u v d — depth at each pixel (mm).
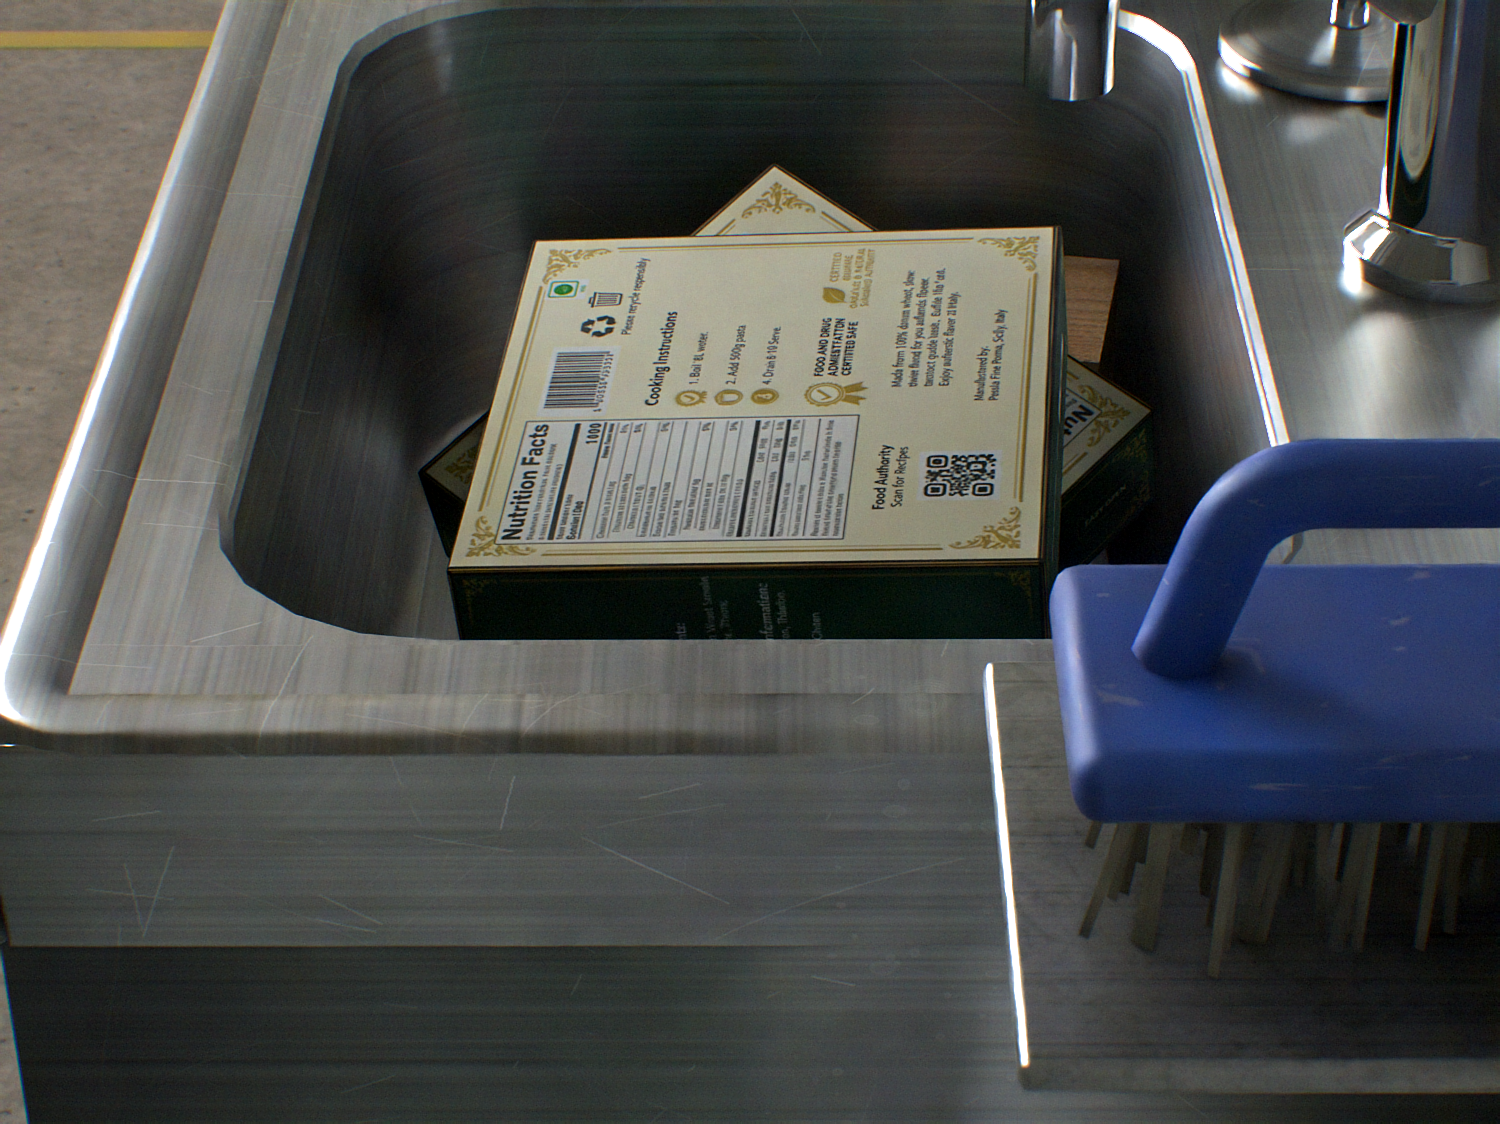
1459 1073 505
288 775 637
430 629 892
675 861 647
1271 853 523
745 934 657
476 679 653
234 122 868
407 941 658
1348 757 508
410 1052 676
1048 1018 514
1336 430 732
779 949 661
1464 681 524
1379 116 867
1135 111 929
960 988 666
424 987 667
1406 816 511
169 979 666
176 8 3162
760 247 824
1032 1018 514
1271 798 509
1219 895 519
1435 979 521
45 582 681
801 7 940
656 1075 678
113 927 657
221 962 664
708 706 642
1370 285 789
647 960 663
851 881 650
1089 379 835
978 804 640
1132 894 540
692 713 640
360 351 880
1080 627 539
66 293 2678
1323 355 760
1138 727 515
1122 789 508
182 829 644
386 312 926
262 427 747
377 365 904
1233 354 788
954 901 652
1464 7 750
